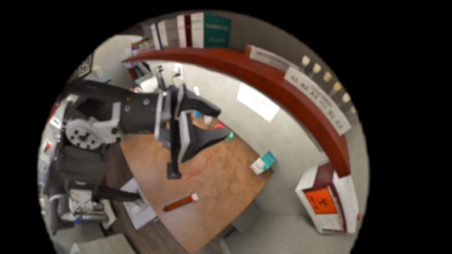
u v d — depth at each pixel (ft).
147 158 1.551
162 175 1.468
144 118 0.279
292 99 0.195
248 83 0.302
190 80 1.435
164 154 1.566
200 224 1.278
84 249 1.152
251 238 2.268
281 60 0.236
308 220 1.123
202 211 1.328
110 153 4.888
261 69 0.231
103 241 2.101
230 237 3.252
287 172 1.243
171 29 0.293
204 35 0.281
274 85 0.209
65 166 0.186
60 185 0.398
